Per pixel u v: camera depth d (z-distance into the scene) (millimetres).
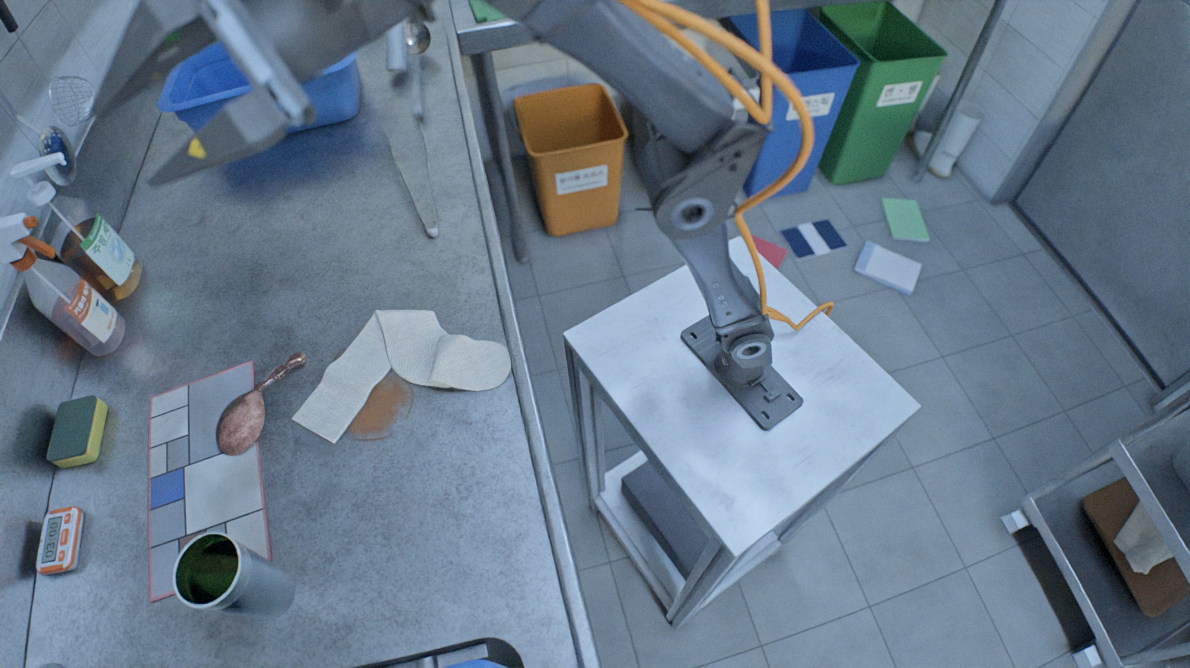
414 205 947
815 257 2019
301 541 658
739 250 945
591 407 1029
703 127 430
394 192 999
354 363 794
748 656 1316
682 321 867
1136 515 1257
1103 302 1851
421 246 923
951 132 2105
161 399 768
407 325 823
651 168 503
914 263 1976
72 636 583
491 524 669
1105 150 1707
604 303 1923
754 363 727
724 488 720
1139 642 1103
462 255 910
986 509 1489
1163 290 1609
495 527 667
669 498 1295
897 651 1302
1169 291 1588
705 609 1382
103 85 290
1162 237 1576
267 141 328
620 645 1340
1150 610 1118
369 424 745
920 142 2302
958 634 1313
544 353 1818
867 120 1960
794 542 1467
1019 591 1359
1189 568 894
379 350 805
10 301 692
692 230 510
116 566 635
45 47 836
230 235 954
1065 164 1880
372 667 601
